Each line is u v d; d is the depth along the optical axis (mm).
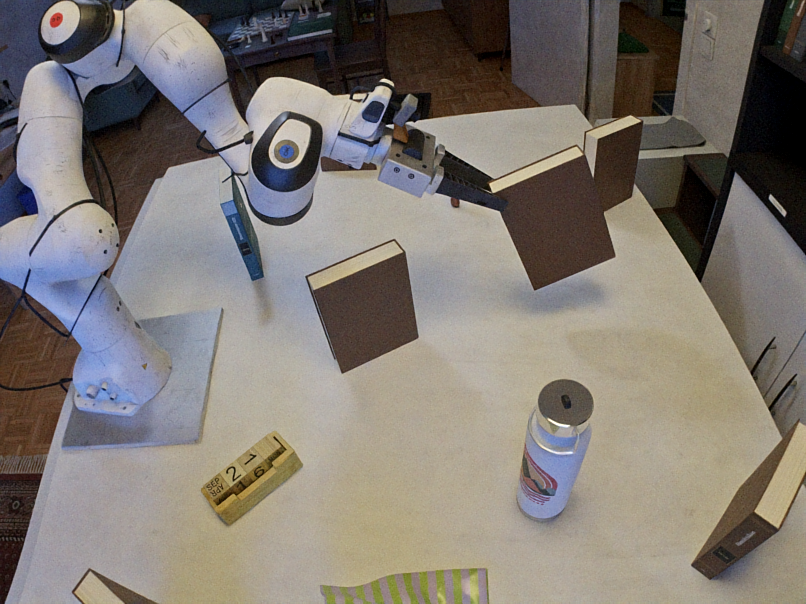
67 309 738
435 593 632
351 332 850
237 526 729
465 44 4152
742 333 1087
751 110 900
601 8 2301
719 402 760
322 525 720
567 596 603
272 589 657
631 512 668
